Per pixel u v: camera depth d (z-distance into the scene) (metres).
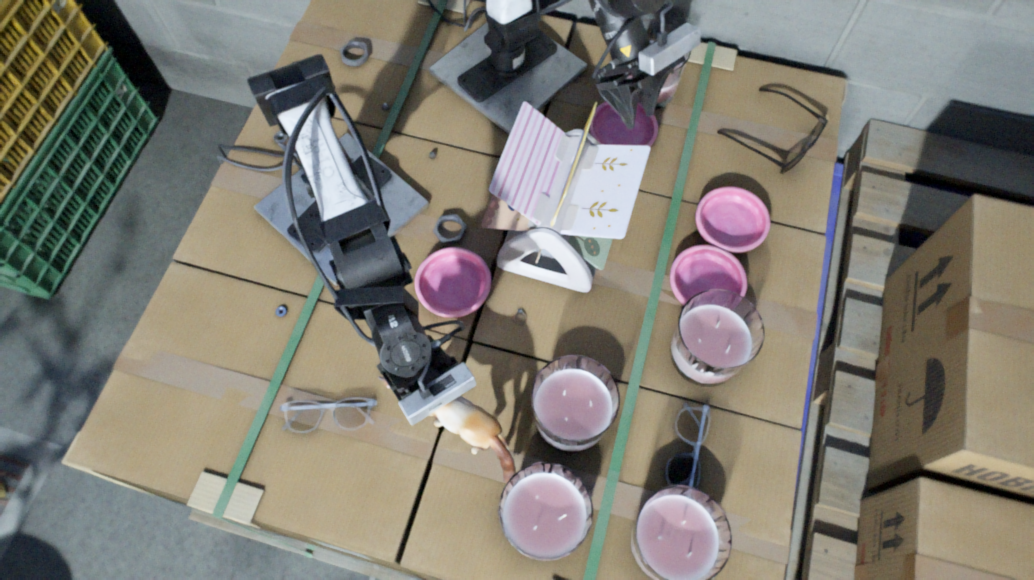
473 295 1.224
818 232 1.286
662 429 1.138
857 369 1.331
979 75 1.378
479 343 1.210
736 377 1.172
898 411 1.176
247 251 1.271
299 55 1.454
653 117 1.348
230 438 1.135
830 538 1.193
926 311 1.172
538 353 1.191
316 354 1.192
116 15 1.982
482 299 1.198
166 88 2.241
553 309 1.222
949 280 1.120
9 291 1.960
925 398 1.096
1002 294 1.045
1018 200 1.642
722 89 1.413
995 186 1.470
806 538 1.302
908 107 1.492
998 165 1.491
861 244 1.417
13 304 1.944
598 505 1.090
